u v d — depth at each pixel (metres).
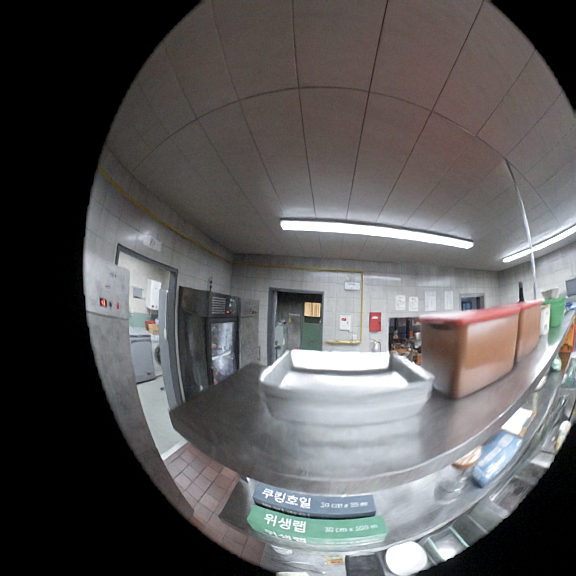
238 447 0.133
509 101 0.270
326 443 0.194
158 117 0.249
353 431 0.229
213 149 0.678
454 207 1.213
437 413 0.245
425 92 0.457
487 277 3.204
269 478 0.112
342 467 0.146
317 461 0.153
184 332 1.250
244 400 0.260
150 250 0.832
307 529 0.109
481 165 0.716
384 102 0.548
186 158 0.642
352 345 2.715
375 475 0.129
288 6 0.149
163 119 0.290
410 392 0.252
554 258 1.350
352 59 0.381
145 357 1.184
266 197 1.247
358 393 0.240
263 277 2.773
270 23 0.194
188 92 0.279
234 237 2.050
